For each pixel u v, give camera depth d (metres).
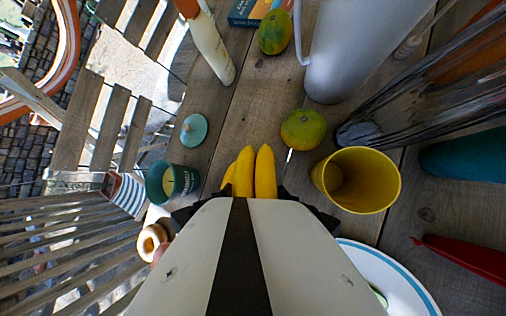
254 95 0.275
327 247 0.052
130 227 1.008
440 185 0.161
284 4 0.254
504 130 0.100
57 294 0.505
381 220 0.178
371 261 0.165
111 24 0.466
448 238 0.144
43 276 0.543
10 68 0.381
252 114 0.271
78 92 0.393
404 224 0.169
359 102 0.206
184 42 1.560
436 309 0.134
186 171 0.254
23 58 2.166
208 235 0.055
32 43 2.204
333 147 0.212
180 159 0.325
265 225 0.064
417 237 0.162
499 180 0.107
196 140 0.302
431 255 0.155
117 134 0.503
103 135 0.467
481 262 0.109
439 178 0.162
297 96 0.243
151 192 0.241
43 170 2.675
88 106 0.419
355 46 0.115
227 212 0.078
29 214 0.804
